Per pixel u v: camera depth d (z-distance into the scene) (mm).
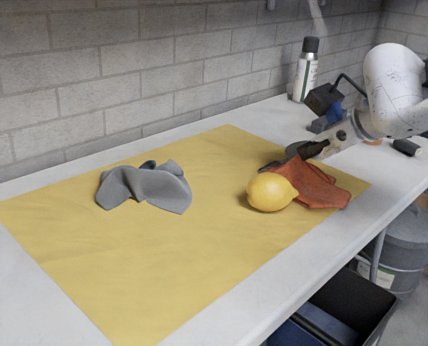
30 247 666
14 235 690
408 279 1513
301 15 1443
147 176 787
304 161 877
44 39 829
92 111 975
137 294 593
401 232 1434
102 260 651
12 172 888
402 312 1581
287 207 819
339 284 1404
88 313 558
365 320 1372
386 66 590
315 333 1138
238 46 1264
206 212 786
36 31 812
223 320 564
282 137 1124
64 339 521
